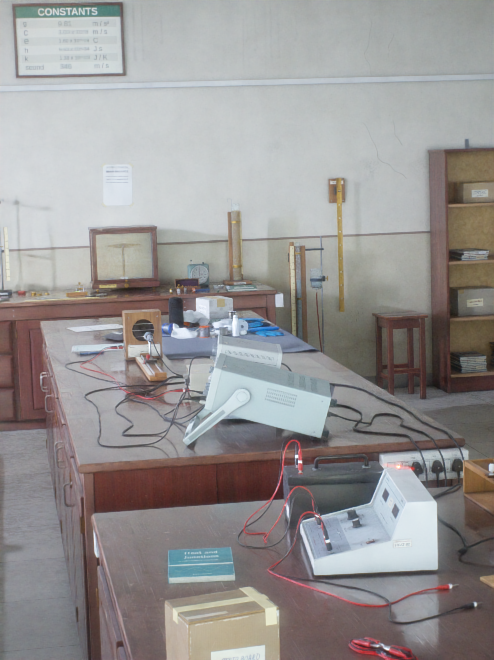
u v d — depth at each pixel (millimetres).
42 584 6135
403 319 10173
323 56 10416
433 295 10707
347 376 5909
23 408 9529
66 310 9517
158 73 10220
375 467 3623
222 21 10257
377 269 10676
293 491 3554
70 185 10203
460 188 10486
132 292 9871
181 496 4474
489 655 2648
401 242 10684
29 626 5593
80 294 9776
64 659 5214
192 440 4605
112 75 10149
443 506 3745
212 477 4484
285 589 3084
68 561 5803
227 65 10300
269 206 10475
